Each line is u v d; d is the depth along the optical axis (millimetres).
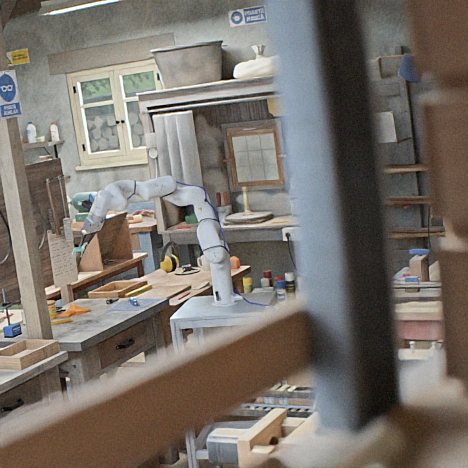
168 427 478
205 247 4745
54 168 5181
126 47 7766
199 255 7924
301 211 534
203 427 496
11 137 4282
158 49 6978
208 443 2800
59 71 8191
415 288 4015
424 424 546
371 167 559
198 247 7909
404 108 6563
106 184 8246
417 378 622
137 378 462
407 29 6447
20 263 4423
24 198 4357
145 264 7506
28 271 4410
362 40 534
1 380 4098
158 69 7124
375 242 571
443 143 538
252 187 7254
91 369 4610
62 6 6904
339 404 550
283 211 7199
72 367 4582
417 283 4032
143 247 7474
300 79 511
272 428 2721
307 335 553
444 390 593
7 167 4318
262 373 528
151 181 4718
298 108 517
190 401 488
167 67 6999
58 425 429
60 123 8339
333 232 523
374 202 564
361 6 531
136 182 4717
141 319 4868
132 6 7635
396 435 496
